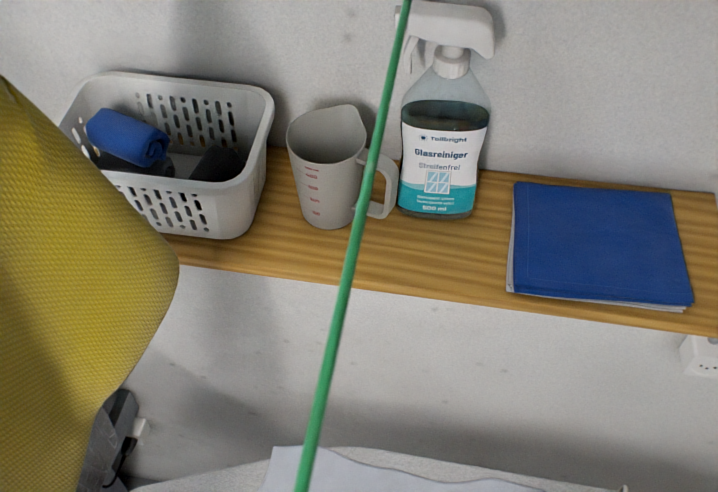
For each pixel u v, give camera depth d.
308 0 0.770
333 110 0.810
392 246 0.835
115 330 0.499
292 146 0.805
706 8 0.705
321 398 0.210
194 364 1.484
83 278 0.457
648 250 0.815
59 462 0.482
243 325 1.326
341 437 1.639
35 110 0.406
